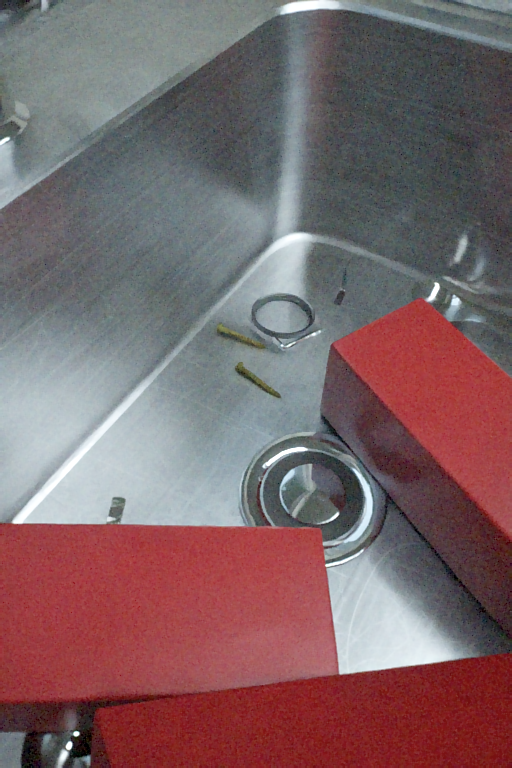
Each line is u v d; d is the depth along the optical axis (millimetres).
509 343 439
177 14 366
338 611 324
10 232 269
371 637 316
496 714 212
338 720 199
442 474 299
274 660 240
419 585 333
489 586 307
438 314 355
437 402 317
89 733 280
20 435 330
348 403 353
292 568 264
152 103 313
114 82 317
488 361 334
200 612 247
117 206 322
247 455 381
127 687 227
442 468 297
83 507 358
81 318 334
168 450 382
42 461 356
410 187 436
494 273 444
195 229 396
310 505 357
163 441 386
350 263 488
